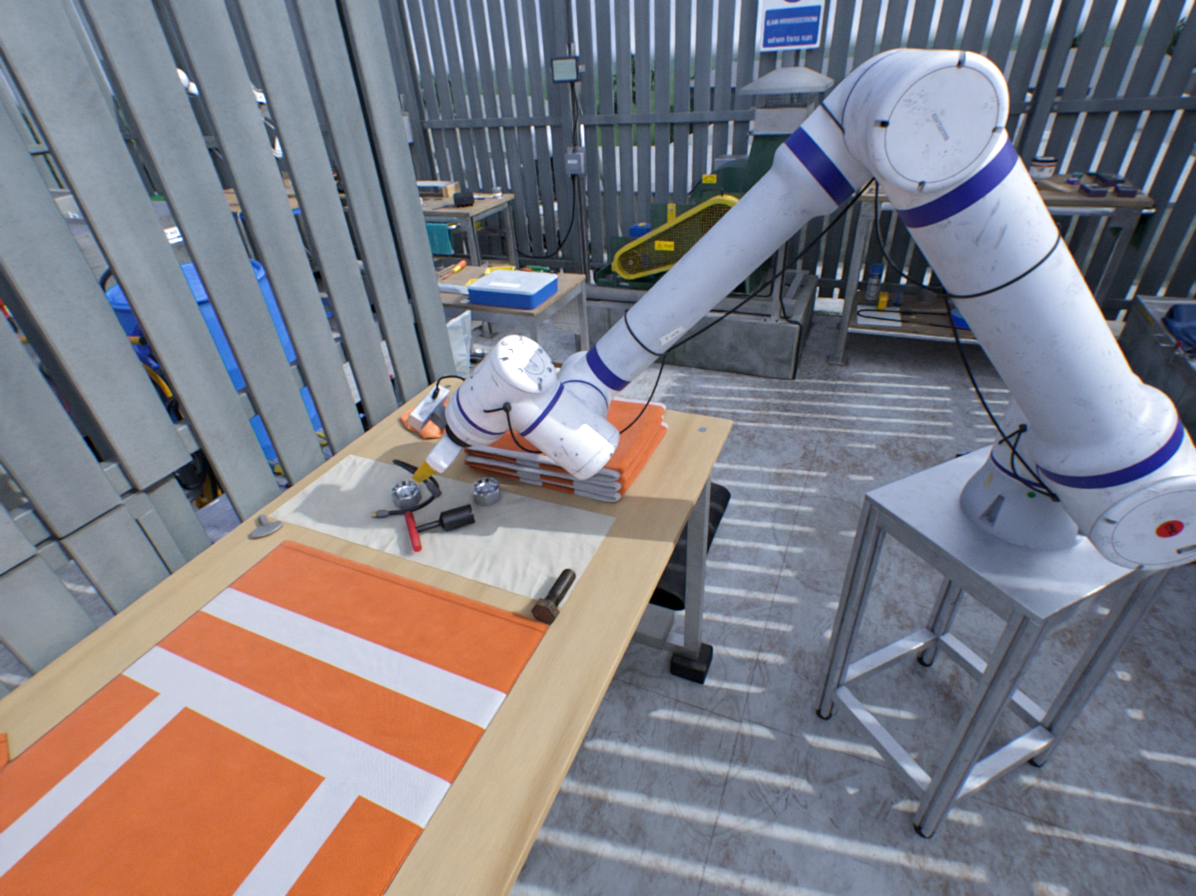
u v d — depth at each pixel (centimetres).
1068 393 71.6
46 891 61.5
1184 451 74.0
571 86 347.7
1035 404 75.2
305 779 69.6
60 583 87.3
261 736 74.4
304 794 68.1
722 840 134.6
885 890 124.8
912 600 187.4
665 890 127.3
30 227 76.9
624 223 404.9
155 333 92.8
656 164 376.1
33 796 69.9
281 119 105.2
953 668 166.7
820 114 73.9
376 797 67.3
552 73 337.9
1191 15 254.8
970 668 152.5
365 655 83.7
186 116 91.2
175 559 104.2
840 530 215.7
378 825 64.8
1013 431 99.9
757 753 150.4
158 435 96.0
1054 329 67.5
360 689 79.2
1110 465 74.1
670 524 103.1
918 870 127.4
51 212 78.6
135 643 88.7
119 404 90.0
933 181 59.6
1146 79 270.2
